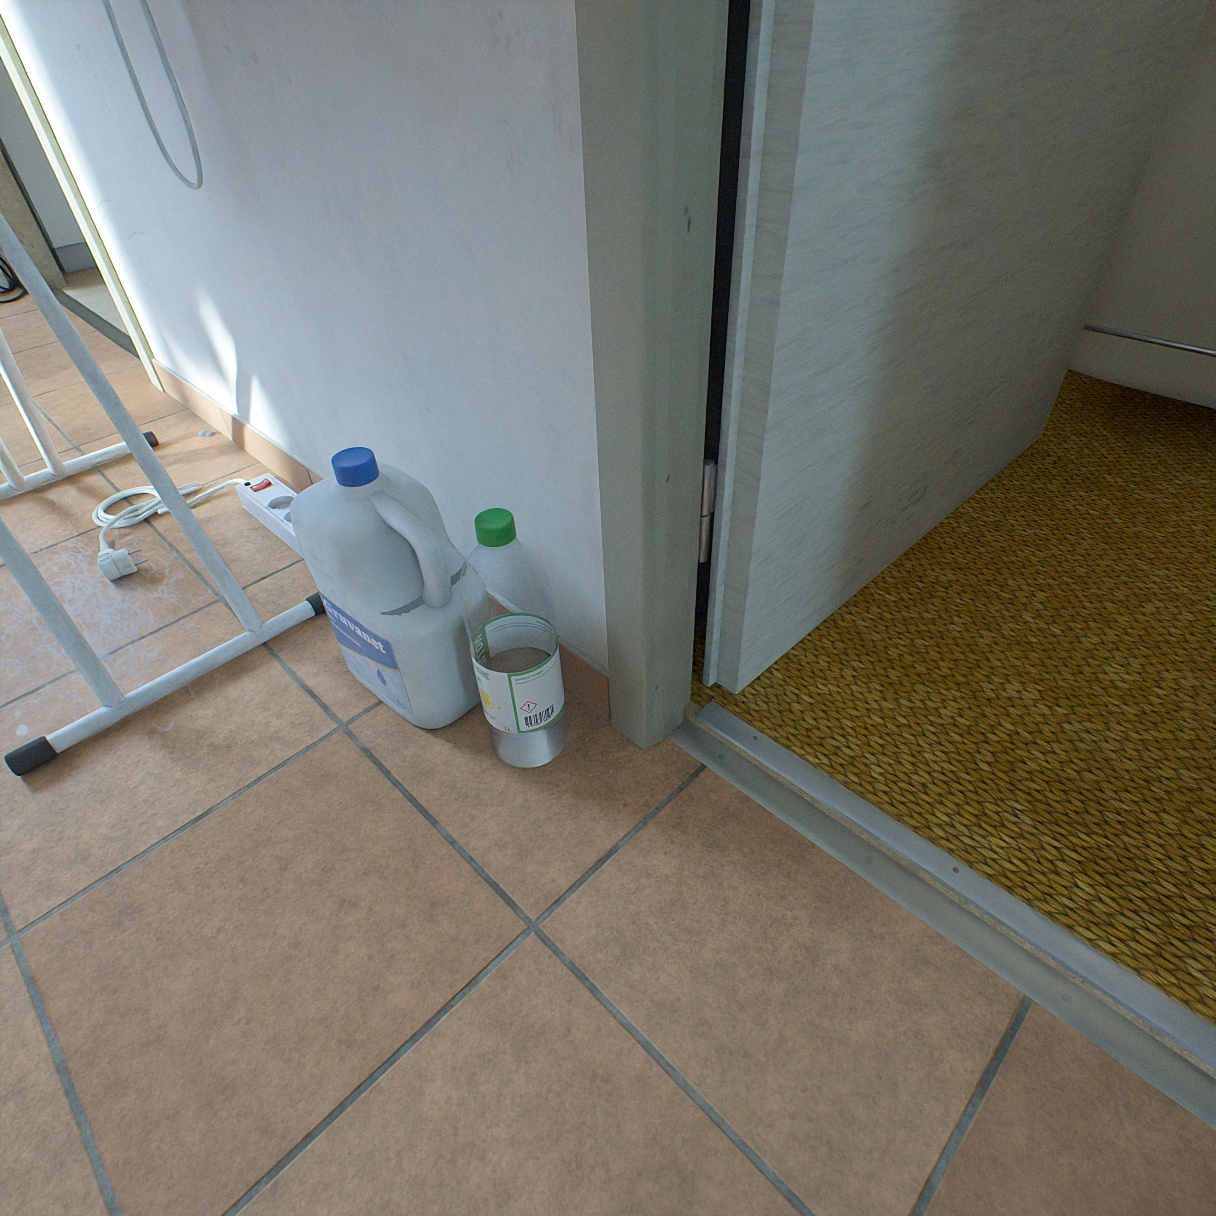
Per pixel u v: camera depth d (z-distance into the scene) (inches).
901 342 28.06
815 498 29.02
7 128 79.14
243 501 45.77
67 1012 23.59
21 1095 21.84
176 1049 22.63
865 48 18.93
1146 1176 19.35
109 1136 20.96
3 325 75.77
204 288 42.94
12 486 48.33
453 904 25.86
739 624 29.93
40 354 68.94
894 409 30.43
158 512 45.96
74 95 42.78
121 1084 21.96
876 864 26.25
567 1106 21.07
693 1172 19.79
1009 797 28.12
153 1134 20.95
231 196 34.19
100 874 27.31
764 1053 21.91
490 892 26.15
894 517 36.30
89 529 45.43
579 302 21.00
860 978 23.43
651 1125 20.64
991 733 30.42
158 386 60.92
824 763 29.59
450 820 28.49
